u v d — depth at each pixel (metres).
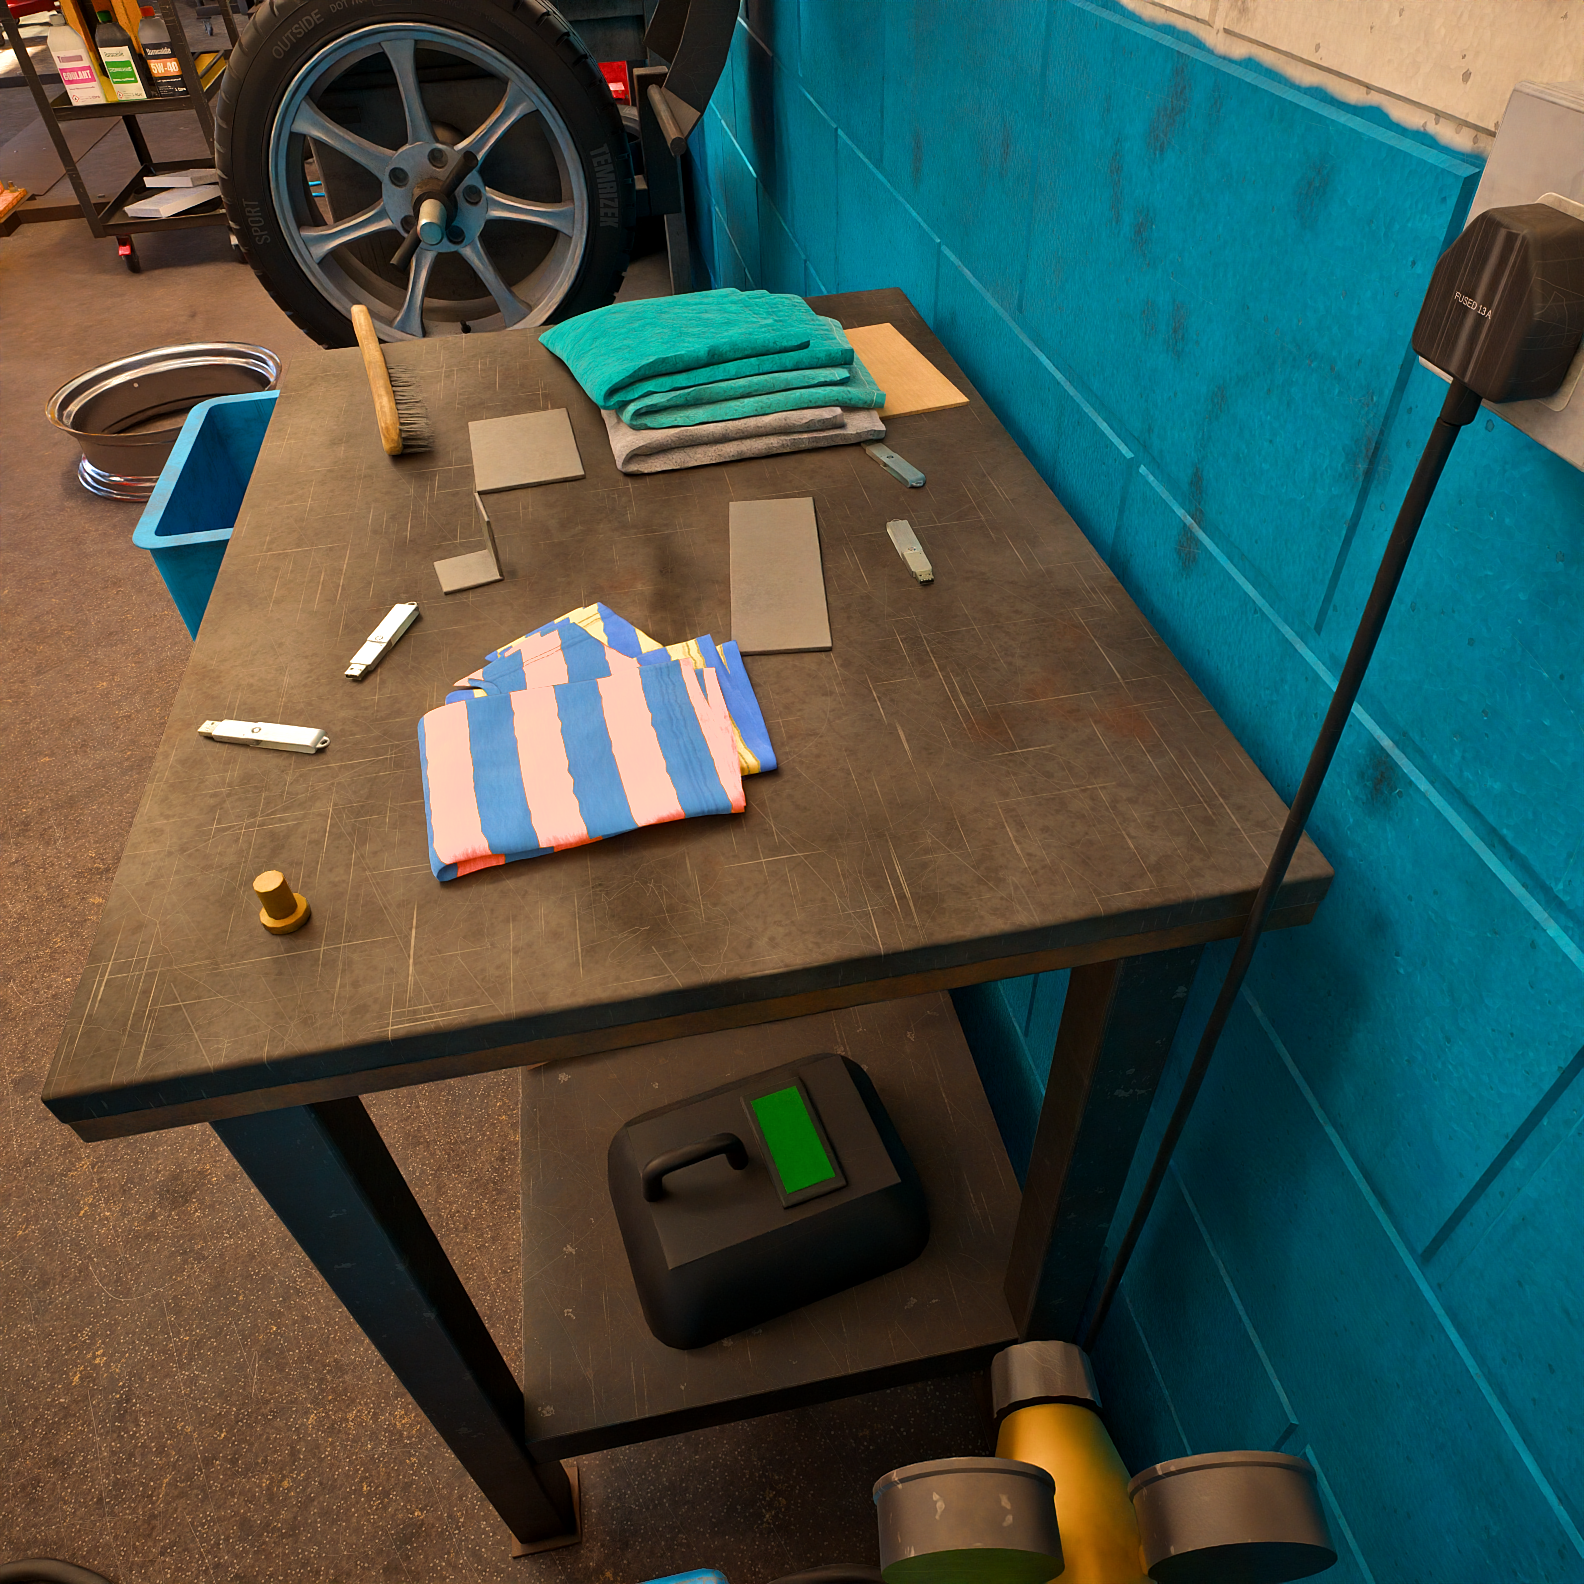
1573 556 0.406
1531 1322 0.491
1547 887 0.447
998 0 0.837
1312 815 0.596
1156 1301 0.933
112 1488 1.126
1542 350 0.331
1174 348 0.663
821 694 0.643
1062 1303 0.911
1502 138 0.351
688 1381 0.942
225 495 1.675
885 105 1.166
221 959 0.518
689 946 0.513
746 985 0.504
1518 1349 0.502
